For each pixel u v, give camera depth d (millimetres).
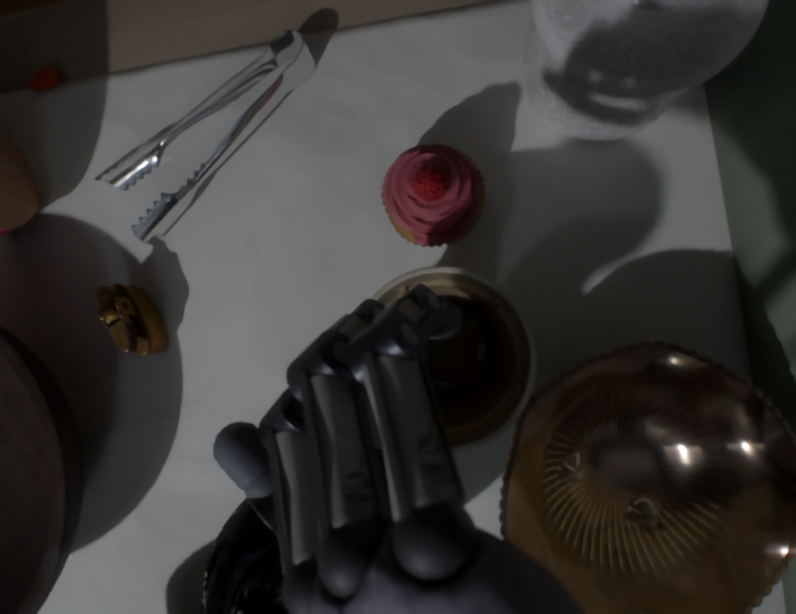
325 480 89
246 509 199
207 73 348
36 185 365
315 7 339
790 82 245
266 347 333
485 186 316
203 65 349
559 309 306
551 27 227
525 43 316
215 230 342
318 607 82
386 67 329
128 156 336
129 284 351
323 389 100
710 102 293
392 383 89
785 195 251
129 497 344
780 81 248
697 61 215
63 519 273
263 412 332
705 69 217
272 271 335
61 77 368
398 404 87
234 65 346
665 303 297
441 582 71
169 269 347
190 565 335
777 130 251
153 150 343
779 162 252
